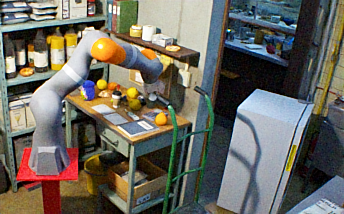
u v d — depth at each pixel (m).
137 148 2.200
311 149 3.163
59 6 2.542
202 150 2.551
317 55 3.041
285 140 2.352
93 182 2.887
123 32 2.533
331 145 2.718
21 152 2.853
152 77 2.191
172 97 2.488
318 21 2.810
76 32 2.899
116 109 2.489
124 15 2.477
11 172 2.837
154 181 2.498
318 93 3.128
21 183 3.037
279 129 2.349
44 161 1.966
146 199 2.538
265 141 2.438
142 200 2.514
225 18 2.104
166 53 2.405
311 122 3.256
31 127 2.797
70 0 2.540
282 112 2.431
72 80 1.869
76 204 2.846
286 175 2.437
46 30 3.022
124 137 2.177
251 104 2.525
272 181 2.516
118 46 1.865
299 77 3.010
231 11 4.037
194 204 2.339
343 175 2.698
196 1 2.096
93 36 1.852
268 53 3.380
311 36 2.826
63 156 2.057
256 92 2.737
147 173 2.754
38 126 1.911
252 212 2.704
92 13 2.703
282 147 2.382
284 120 2.319
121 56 1.893
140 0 2.487
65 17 2.574
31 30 2.942
